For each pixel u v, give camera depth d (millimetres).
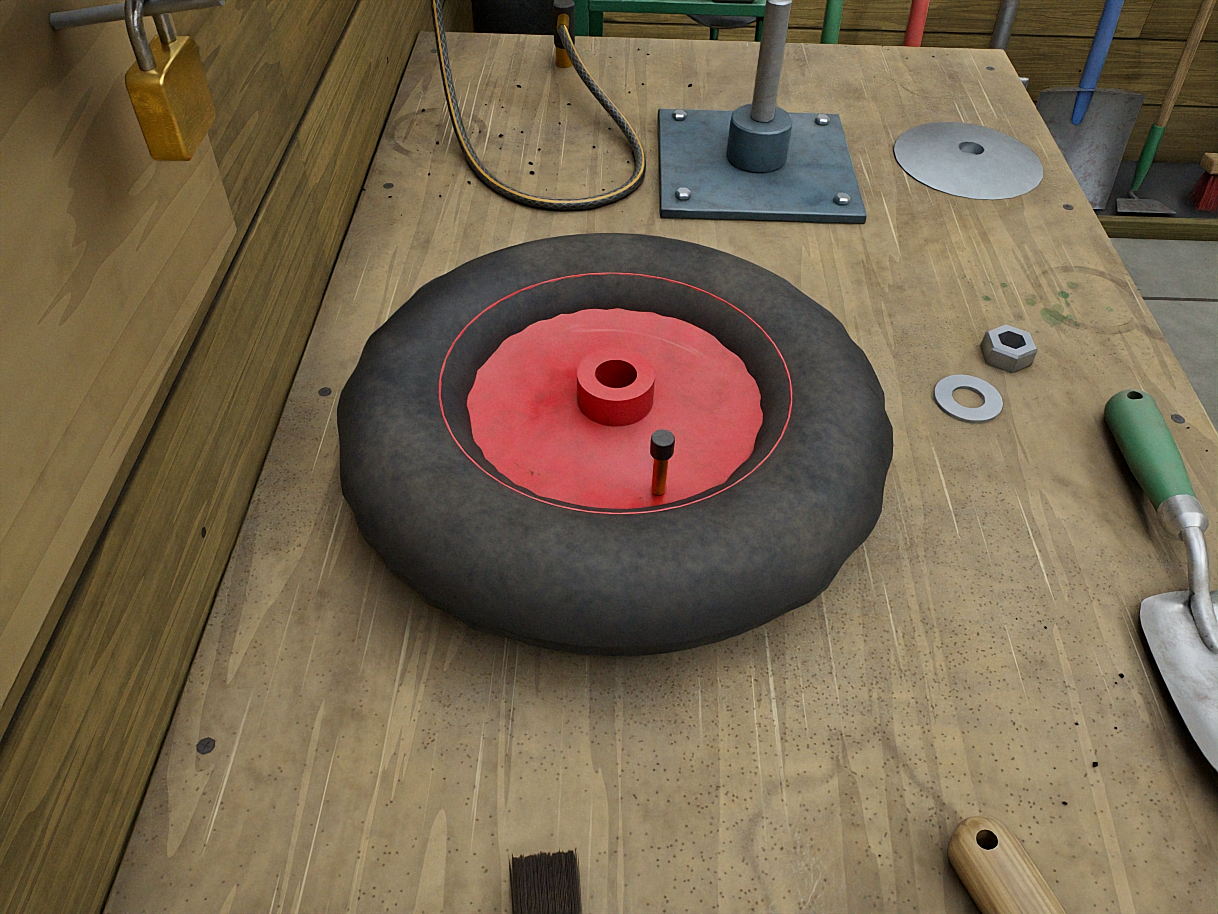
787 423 579
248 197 617
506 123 960
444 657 551
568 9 998
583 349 659
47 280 369
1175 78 2332
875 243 835
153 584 503
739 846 482
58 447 380
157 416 507
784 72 1047
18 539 356
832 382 595
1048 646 565
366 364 606
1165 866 480
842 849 482
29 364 359
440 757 510
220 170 572
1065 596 589
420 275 791
